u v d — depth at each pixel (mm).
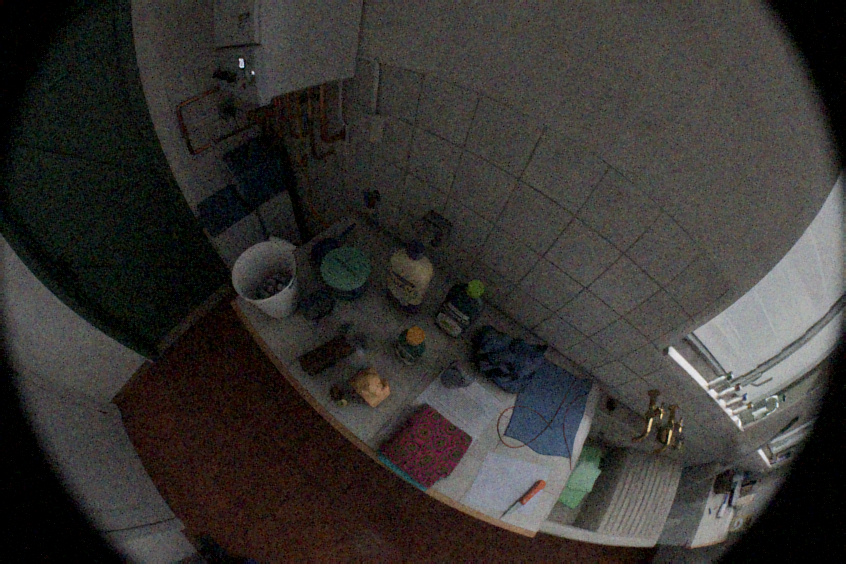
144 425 636
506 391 628
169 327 1130
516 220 574
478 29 351
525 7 272
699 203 258
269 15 275
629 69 236
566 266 551
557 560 531
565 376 678
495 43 354
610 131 329
